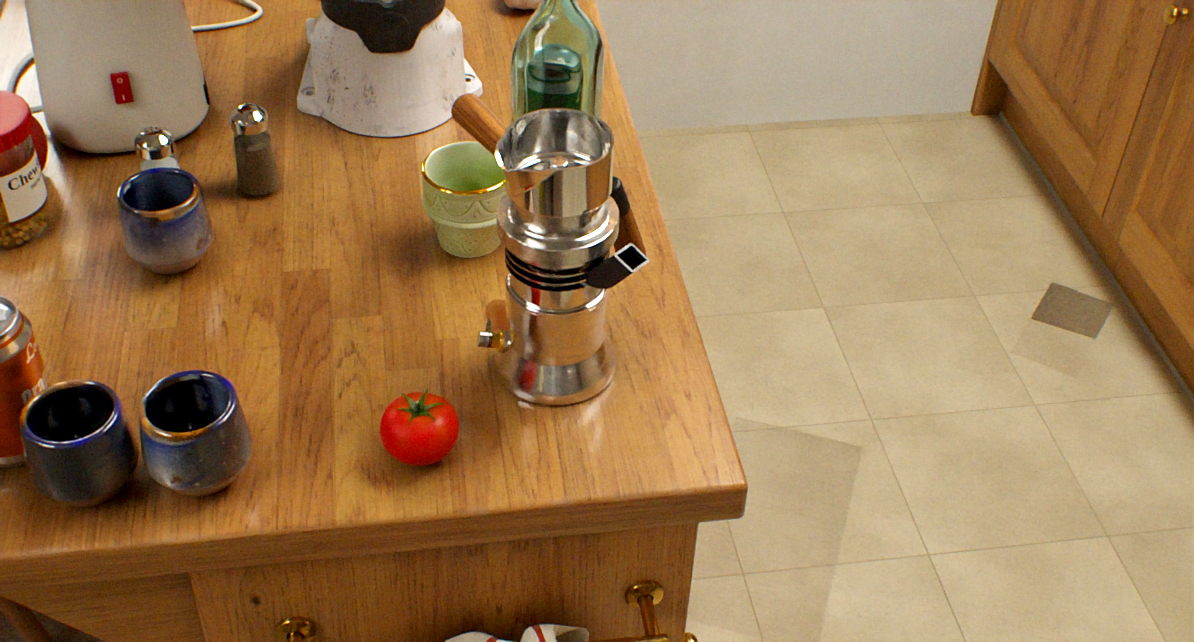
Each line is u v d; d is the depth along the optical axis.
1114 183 2.589
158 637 1.143
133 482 1.016
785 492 2.301
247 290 1.182
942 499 2.302
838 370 2.529
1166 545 2.244
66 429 1.015
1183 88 2.353
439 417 1.014
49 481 0.960
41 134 1.266
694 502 1.037
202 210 1.170
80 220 1.247
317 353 1.126
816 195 2.935
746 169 2.998
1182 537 2.258
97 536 0.977
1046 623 2.119
